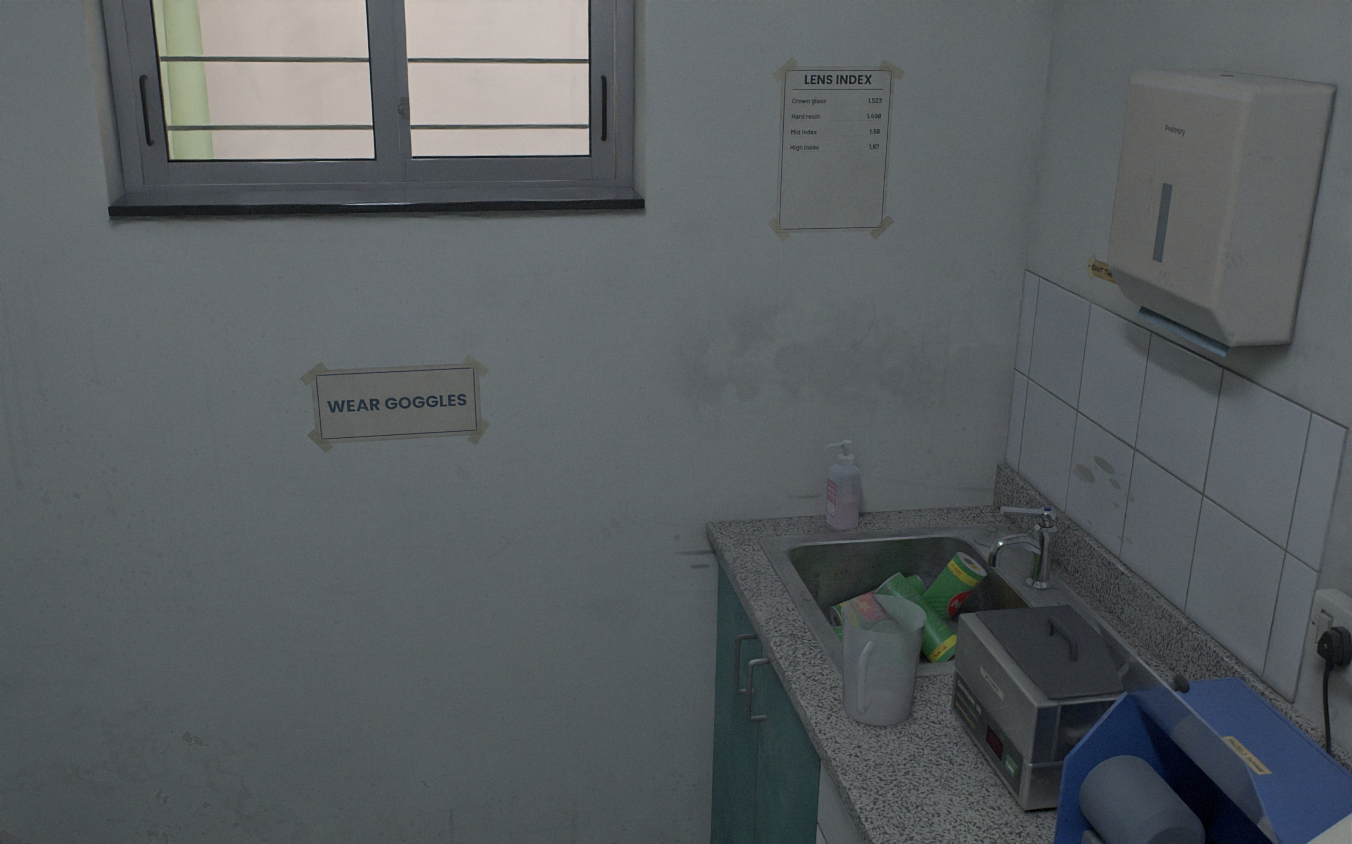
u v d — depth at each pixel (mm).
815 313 2446
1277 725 1415
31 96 2075
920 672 1994
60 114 2091
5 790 2454
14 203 2122
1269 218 1658
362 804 2608
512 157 2397
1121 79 2127
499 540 2476
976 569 2375
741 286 2401
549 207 2265
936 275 2466
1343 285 1629
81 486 2294
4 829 2480
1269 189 1645
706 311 2404
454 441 2395
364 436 2359
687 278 2377
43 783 2464
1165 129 1773
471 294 2312
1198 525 1955
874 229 2412
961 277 2477
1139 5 2063
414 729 2574
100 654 2402
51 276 2170
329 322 2281
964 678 1826
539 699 2605
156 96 2226
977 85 2360
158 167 2263
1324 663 1648
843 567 2471
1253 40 1784
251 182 2301
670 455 2485
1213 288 1684
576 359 2387
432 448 2392
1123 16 2112
